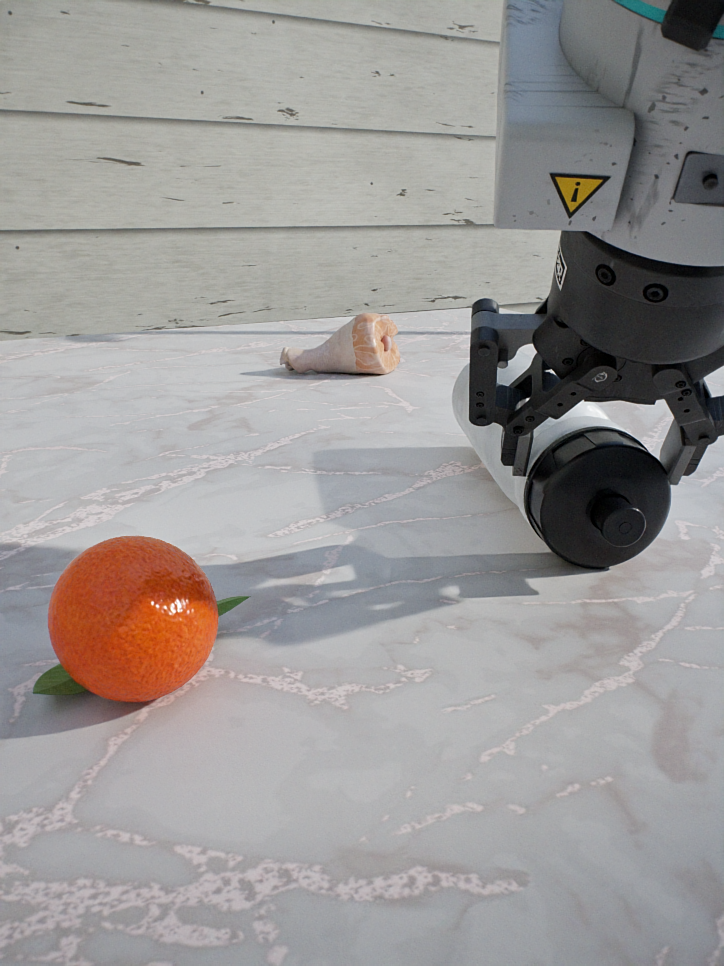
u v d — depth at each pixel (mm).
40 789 267
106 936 216
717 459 600
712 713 313
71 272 1103
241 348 940
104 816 256
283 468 561
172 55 1085
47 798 263
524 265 1501
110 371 819
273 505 498
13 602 381
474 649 351
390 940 217
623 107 226
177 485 527
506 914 225
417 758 285
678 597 399
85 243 1101
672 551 449
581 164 230
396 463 576
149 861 240
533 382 381
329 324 1103
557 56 241
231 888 231
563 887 234
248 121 1163
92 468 553
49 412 677
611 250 280
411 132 1300
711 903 230
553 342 341
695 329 293
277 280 1260
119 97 1068
